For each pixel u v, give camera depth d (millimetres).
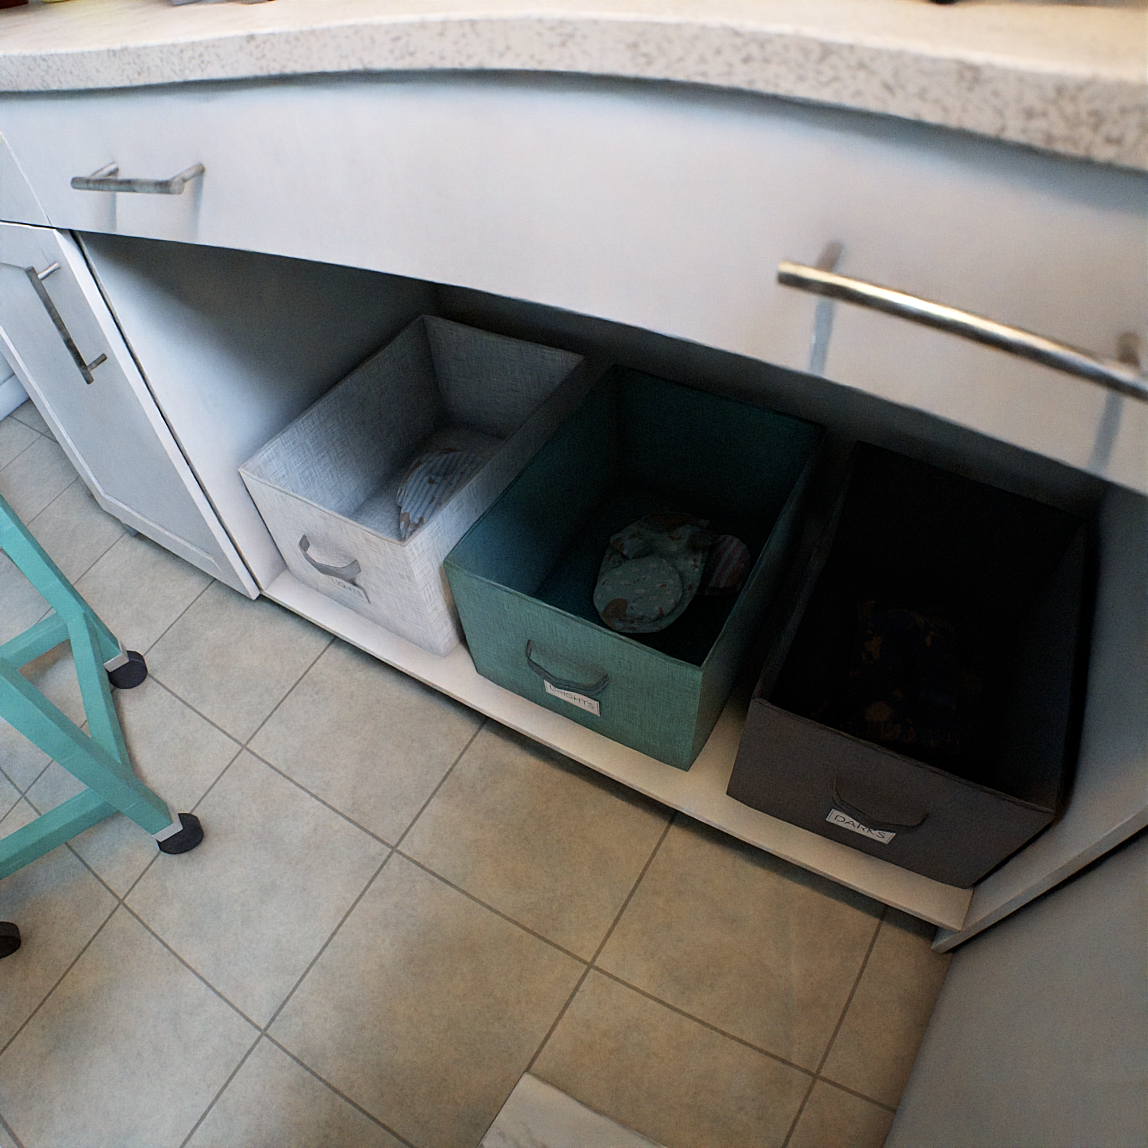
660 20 248
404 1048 794
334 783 1028
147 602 1271
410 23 296
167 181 428
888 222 269
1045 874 573
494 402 1229
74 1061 776
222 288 844
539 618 801
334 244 447
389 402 1180
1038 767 676
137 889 929
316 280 978
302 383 1036
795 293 317
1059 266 241
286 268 921
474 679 999
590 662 814
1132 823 462
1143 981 397
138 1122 732
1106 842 494
